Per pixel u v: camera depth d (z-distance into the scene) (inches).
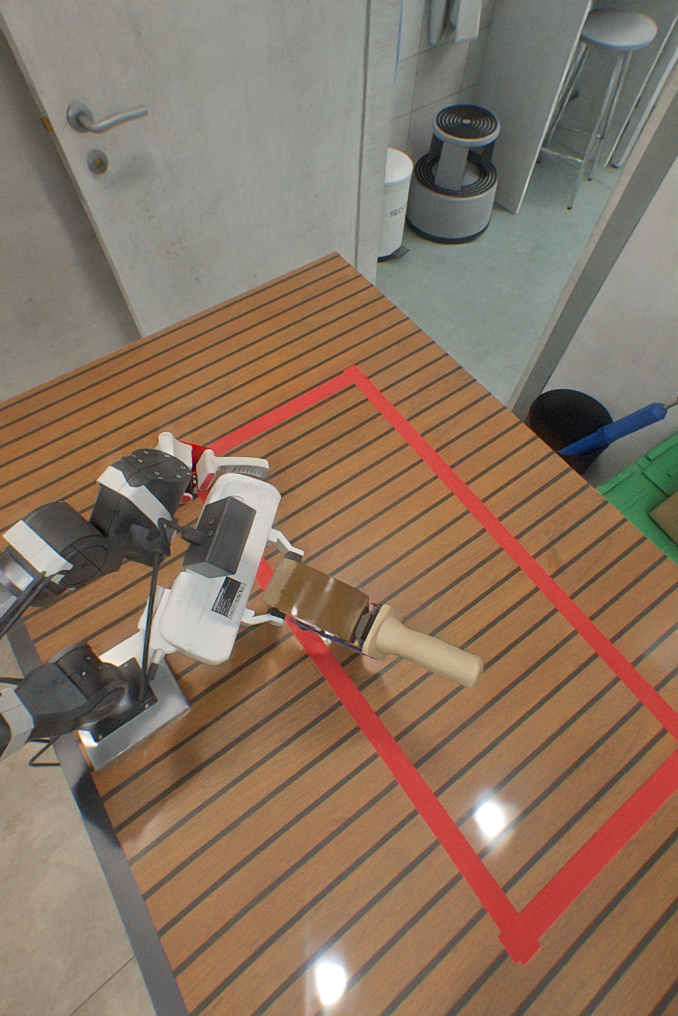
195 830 26.49
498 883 25.61
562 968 24.22
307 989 23.74
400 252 93.13
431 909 25.10
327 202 66.94
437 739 28.62
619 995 23.88
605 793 27.49
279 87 52.00
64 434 37.98
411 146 94.90
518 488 36.26
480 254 95.96
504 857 26.11
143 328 60.08
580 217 101.51
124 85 42.71
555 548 34.13
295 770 27.82
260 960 24.18
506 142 95.07
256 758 28.08
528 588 32.81
